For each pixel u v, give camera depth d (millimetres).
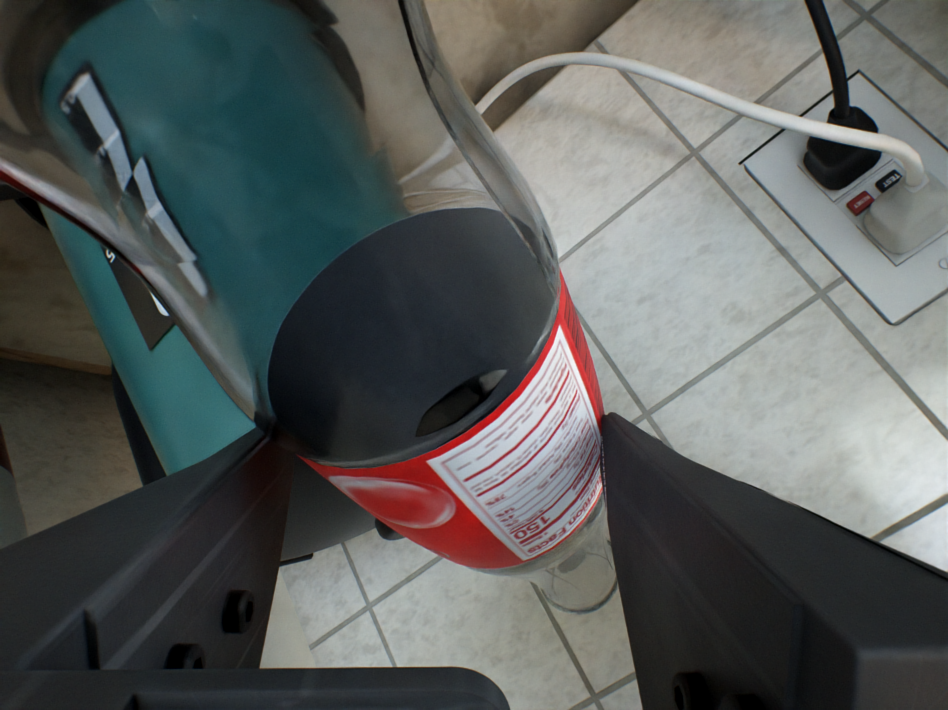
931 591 69
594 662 373
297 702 53
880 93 358
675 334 385
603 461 133
